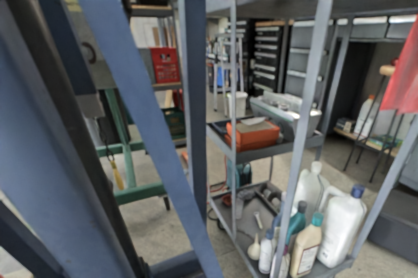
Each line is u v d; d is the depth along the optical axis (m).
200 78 0.555
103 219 0.323
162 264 0.846
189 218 0.324
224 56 4.172
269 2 0.451
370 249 1.217
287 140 0.895
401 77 0.377
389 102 0.395
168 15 1.684
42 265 0.648
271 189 1.208
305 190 0.833
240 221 1.103
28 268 0.633
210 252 0.382
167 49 1.801
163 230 1.332
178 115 2.116
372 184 1.746
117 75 0.202
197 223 0.336
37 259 0.630
